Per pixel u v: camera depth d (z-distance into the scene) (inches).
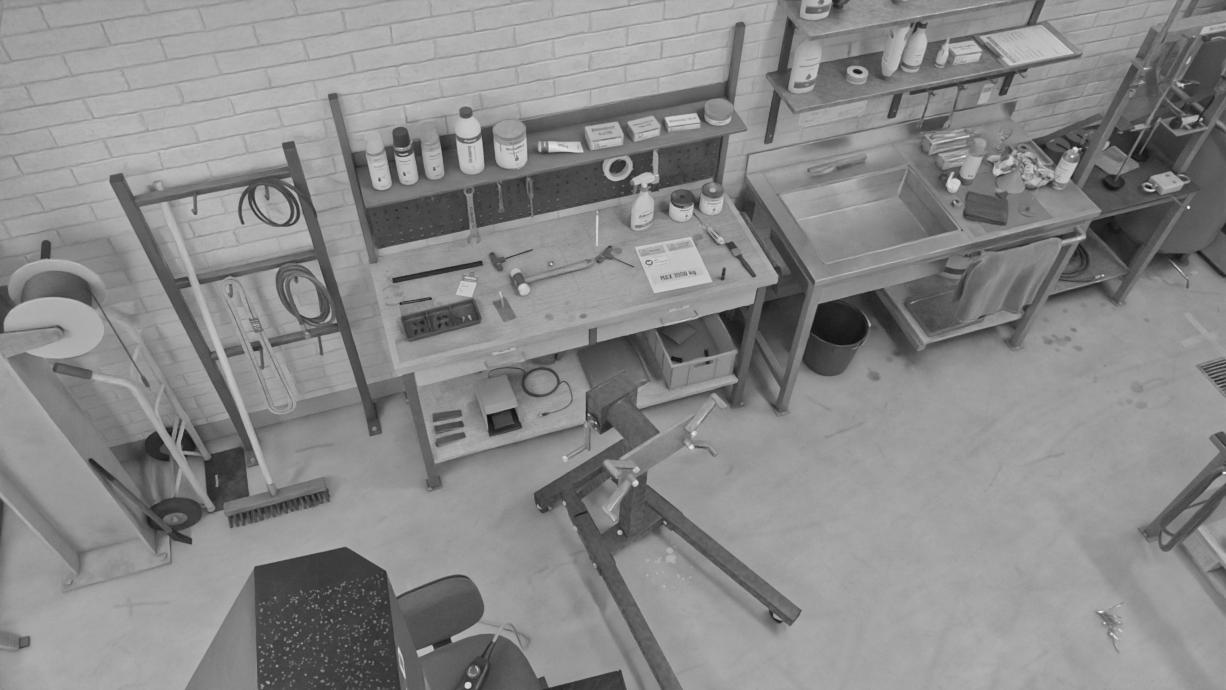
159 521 138.70
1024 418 164.03
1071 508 152.62
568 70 125.78
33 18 98.47
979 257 143.74
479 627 137.86
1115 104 141.85
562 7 118.29
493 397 149.52
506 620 138.64
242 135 117.05
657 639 137.23
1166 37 132.32
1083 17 150.44
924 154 155.67
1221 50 151.77
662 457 122.38
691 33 127.79
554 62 124.09
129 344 136.57
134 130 111.77
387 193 122.28
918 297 170.35
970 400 166.33
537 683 114.25
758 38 132.20
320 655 42.88
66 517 135.91
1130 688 133.80
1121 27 155.19
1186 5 156.34
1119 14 152.66
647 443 116.98
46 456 125.13
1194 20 133.67
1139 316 180.06
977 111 158.31
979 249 145.25
